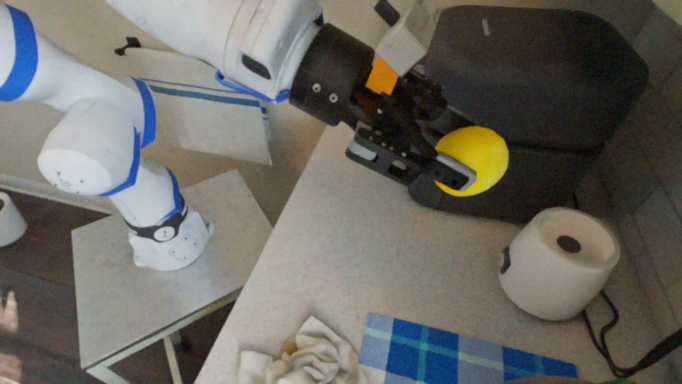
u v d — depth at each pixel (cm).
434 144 56.7
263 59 21.2
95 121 50.7
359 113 26.7
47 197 197.3
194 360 134.4
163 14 25.6
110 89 55.1
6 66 44.4
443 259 59.9
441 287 56.2
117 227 85.1
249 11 24.8
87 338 65.9
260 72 24.5
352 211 68.1
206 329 143.0
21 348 138.8
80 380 130.1
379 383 46.1
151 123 60.3
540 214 49.4
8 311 150.1
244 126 107.8
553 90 45.4
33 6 107.2
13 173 192.7
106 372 66.5
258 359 47.6
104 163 49.4
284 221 66.6
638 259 57.6
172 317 68.5
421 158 25.4
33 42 46.3
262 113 106.0
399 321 52.0
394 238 63.3
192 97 105.2
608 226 64.4
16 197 199.5
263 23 20.7
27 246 174.6
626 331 50.7
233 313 53.7
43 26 111.7
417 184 65.0
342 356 48.6
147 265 76.8
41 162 47.2
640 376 46.4
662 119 58.1
